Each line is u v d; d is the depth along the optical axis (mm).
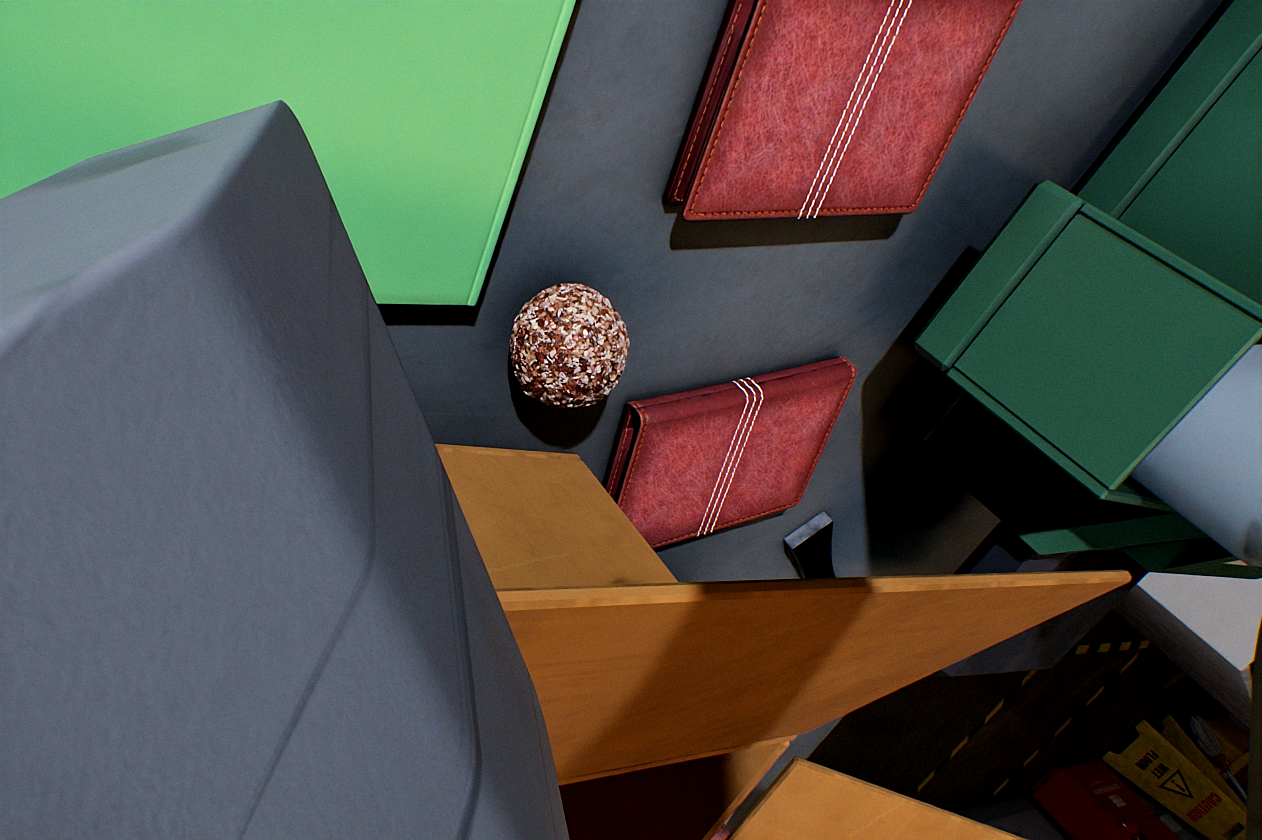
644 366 382
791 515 509
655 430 388
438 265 293
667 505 425
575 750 223
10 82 212
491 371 345
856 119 333
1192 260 396
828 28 303
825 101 321
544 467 374
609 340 315
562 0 259
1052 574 222
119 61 219
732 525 487
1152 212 408
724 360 403
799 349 422
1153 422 335
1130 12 387
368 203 269
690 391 399
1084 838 4841
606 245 334
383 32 242
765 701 242
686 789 341
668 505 425
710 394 399
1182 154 402
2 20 205
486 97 266
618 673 174
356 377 56
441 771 54
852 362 447
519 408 363
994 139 396
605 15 280
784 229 371
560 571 325
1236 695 1712
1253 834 75
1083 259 356
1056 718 4436
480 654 71
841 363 430
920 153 359
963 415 454
